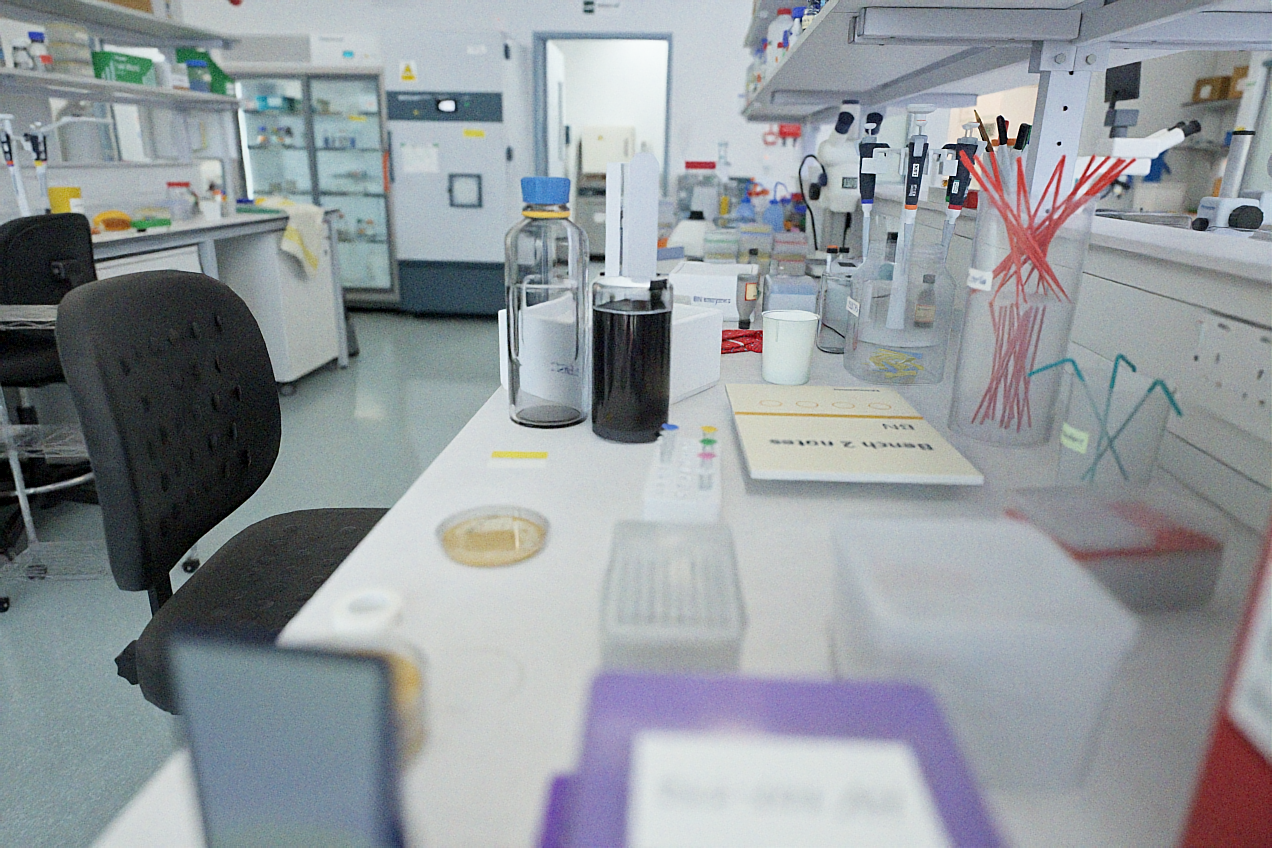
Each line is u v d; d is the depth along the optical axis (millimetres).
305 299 4189
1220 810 291
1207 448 769
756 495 753
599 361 863
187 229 3109
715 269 1617
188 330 1032
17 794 1561
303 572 1104
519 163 6086
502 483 768
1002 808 393
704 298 1547
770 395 970
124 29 3881
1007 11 1150
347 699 240
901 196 1858
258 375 1157
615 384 858
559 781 327
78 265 2406
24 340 2532
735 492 759
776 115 3985
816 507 730
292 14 6282
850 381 1152
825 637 531
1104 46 1181
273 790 256
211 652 242
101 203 3670
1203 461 775
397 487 3038
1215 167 5874
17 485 2256
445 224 5791
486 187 5690
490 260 5848
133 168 3868
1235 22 1133
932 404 1051
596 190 9304
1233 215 1466
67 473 3097
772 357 1115
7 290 2236
